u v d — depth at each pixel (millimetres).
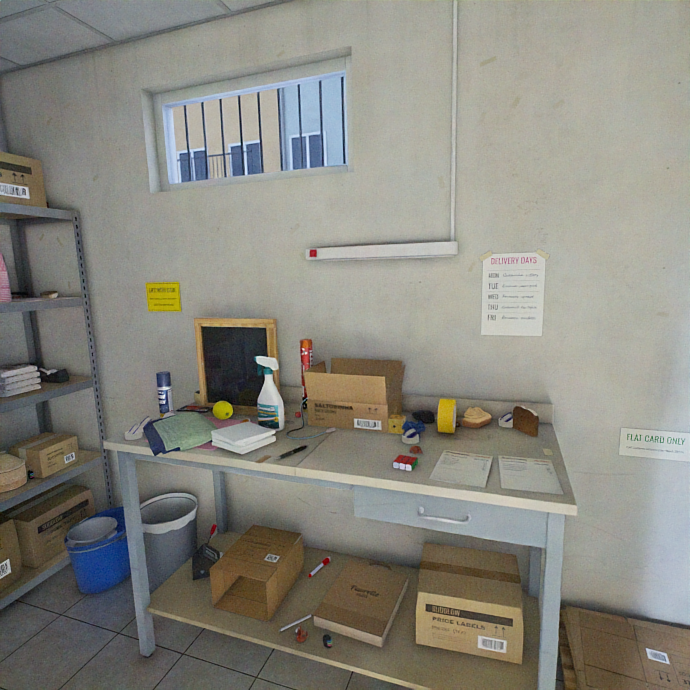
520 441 1465
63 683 1633
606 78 1415
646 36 1364
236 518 2212
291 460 1363
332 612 1594
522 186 1546
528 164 1528
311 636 1546
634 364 1520
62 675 1667
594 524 1649
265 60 1779
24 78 2205
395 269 1742
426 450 1412
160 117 2063
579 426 1611
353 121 1702
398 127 1651
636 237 1458
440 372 1749
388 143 1672
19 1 1670
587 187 1481
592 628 1553
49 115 2191
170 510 2251
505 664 1417
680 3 1325
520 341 1631
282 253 1892
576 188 1492
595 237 1497
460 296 1676
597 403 1579
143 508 2156
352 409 1602
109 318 2276
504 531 1175
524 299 1601
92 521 2215
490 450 1399
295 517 2093
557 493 1118
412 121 1631
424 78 1594
